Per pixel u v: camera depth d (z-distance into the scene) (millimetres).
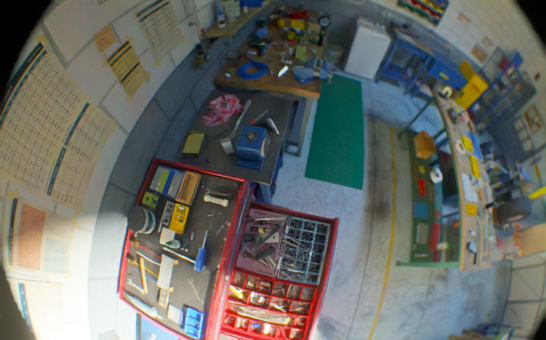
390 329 1236
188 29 601
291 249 719
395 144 1983
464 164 917
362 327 1269
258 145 769
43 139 147
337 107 2118
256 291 634
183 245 577
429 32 1464
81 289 269
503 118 1809
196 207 630
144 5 291
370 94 2272
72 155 272
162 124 714
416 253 1325
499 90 1229
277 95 1895
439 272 1433
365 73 2275
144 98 542
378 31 1641
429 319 1224
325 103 2131
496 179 1524
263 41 1175
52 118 164
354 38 1798
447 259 1303
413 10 1270
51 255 170
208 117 971
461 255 717
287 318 595
